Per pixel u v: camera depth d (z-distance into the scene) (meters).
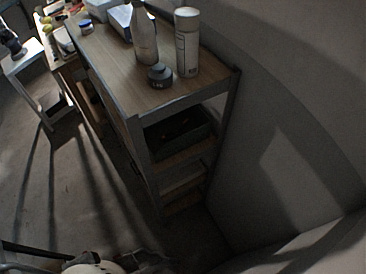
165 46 0.624
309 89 0.357
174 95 0.541
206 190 1.397
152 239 1.643
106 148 1.967
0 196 1.960
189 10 0.391
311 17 0.243
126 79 0.585
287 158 0.546
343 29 0.202
